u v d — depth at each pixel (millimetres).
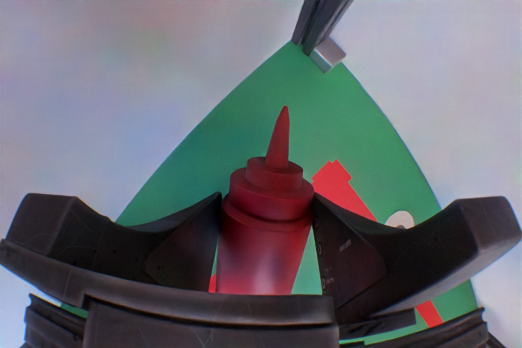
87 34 50
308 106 263
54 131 69
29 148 59
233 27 129
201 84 173
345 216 89
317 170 273
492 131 115
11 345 118
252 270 122
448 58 115
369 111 264
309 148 269
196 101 197
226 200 134
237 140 266
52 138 71
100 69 70
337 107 263
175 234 73
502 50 66
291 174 119
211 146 267
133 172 203
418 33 123
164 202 274
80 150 98
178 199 274
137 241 51
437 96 156
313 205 135
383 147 270
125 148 149
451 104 145
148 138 172
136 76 95
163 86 126
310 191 126
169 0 68
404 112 221
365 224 78
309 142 268
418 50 137
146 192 272
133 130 139
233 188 123
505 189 129
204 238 107
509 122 92
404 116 227
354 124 266
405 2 109
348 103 263
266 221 116
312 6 162
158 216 277
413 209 283
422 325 317
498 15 52
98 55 63
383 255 55
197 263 96
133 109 118
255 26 151
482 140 133
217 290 148
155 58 96
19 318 124
